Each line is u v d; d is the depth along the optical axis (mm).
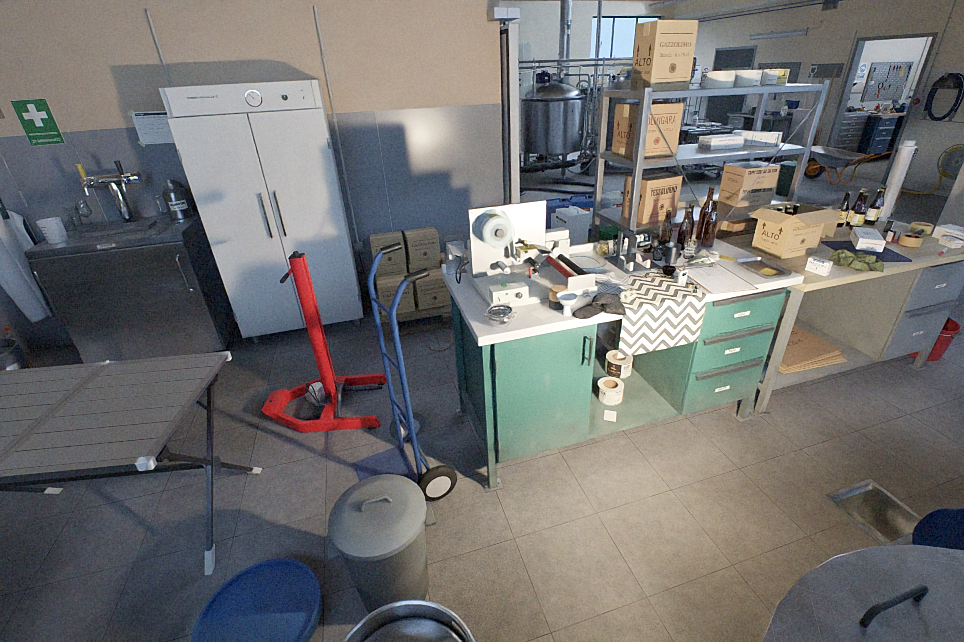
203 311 3178
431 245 3764
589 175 8542
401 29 3286
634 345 1960
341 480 2269
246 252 3110
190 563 1894
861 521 2183
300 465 2367
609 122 8366
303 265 2294
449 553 1900
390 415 2695
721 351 2199
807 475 2183
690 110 11116
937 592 617
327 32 3164
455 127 3707
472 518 2047
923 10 6350
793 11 8186
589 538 1937
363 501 1514
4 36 2684
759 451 2333
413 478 2254
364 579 1508
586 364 1972
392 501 1555
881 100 9008
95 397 1794
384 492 1590
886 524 2090
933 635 570
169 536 2013
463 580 1795
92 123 3002
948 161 6257
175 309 3116
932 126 6504
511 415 1977
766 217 2379
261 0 2977
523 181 8332
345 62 3277
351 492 1607
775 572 1770
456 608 1700
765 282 2048
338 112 3409
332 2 3095
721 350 2195
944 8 6120
